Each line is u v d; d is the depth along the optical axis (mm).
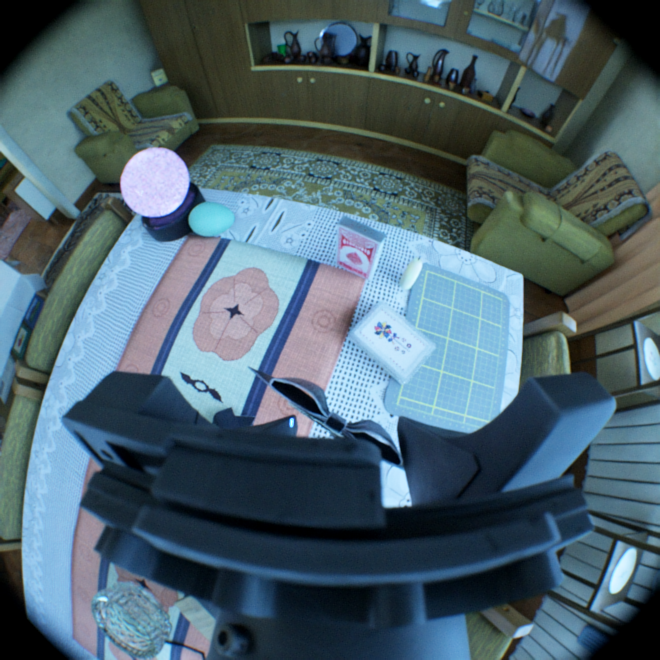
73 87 813
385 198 1399
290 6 778
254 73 1290
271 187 1428
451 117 1266
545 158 959
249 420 302
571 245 790
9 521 199
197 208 345
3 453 238
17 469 260
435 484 78
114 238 462
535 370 364
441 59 1030
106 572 206
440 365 326
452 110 1215
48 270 1281
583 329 979
